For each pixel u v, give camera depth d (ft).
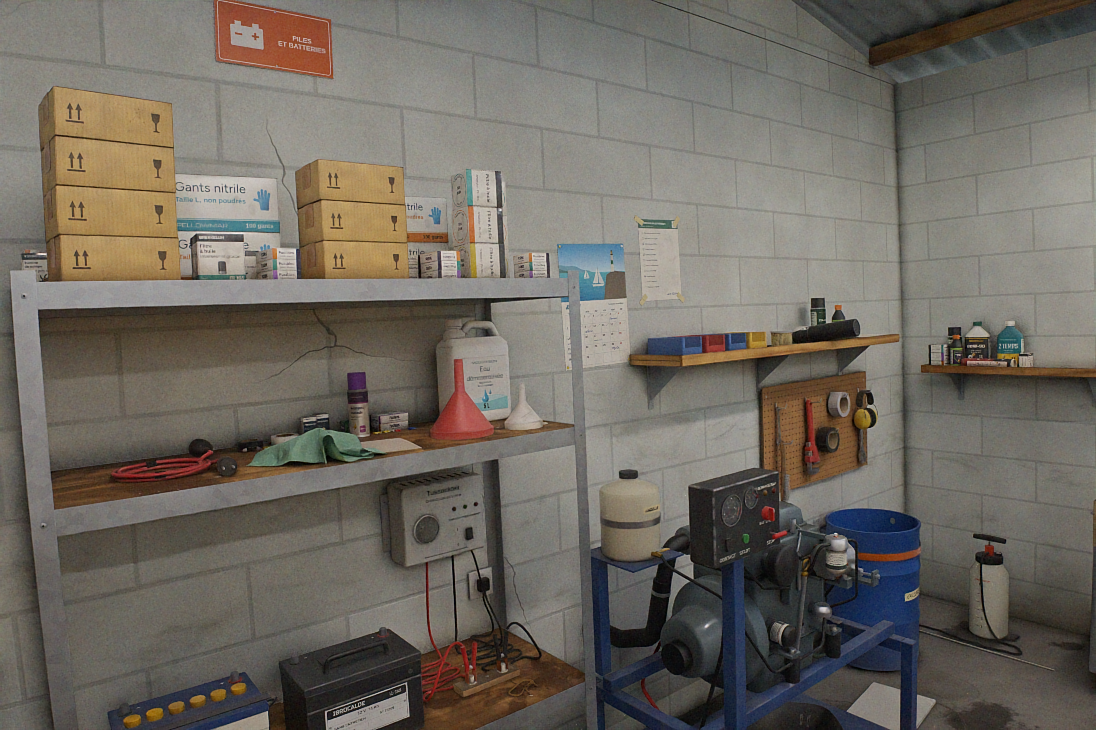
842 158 11.266
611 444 8.296
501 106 7.325
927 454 12.288
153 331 5.409
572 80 7.891
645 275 8.599
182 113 5.507
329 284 4.750
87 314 5.125
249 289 4.437
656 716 6.476
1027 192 10.767
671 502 8.921
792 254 10.439
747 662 6.570
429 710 5.789
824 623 7.084
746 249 9.779
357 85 6.383
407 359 6.719
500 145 7.324
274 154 5.948
